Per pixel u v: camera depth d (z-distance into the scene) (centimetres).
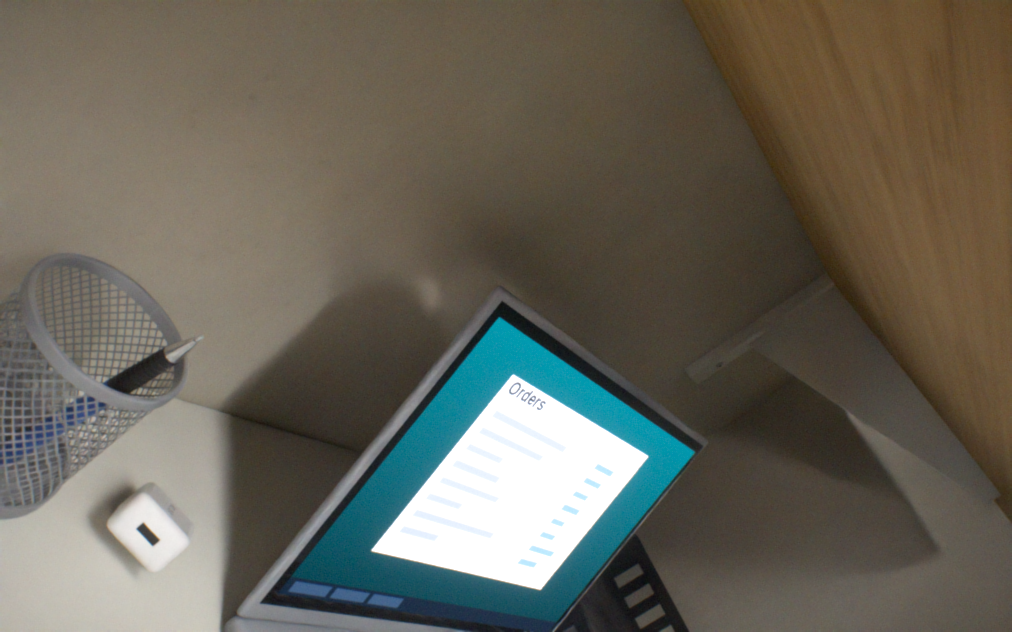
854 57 23.9
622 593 96.7
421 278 57.2
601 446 60.5
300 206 47.9
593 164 55.4
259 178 45.3
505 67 46.3
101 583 42.4
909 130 23.8
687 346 81.8
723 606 96.1
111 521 42.3
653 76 51.5
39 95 36.9
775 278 78.3
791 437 98.3
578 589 70.5
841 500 93.7
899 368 76.7
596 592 94.7
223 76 39.8
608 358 77.1
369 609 53.5
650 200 61.1
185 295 49.6
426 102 45.9
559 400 54.1
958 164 21.8
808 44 27.7
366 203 49.8
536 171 53.7
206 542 50.2
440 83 45.3
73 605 40.3
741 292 77.7
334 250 51.7
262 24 38.6
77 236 43.4
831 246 61.8
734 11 35.5
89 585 41.7
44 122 37.9
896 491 91.3
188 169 43.0
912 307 45.8
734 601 95.7
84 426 47.8
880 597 88.9
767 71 37.9
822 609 91.2
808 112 35.6
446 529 54.0
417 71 44.1
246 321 53.5
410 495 49.8
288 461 61.9
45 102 37.2
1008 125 17.0
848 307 80.5
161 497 44.9
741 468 99.9
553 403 53.8
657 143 56.5
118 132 39.8
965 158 20.9
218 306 51.4
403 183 49.8
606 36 47.5
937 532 88.3
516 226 57.1
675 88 53.1
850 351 79.1
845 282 70.5
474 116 48.0
